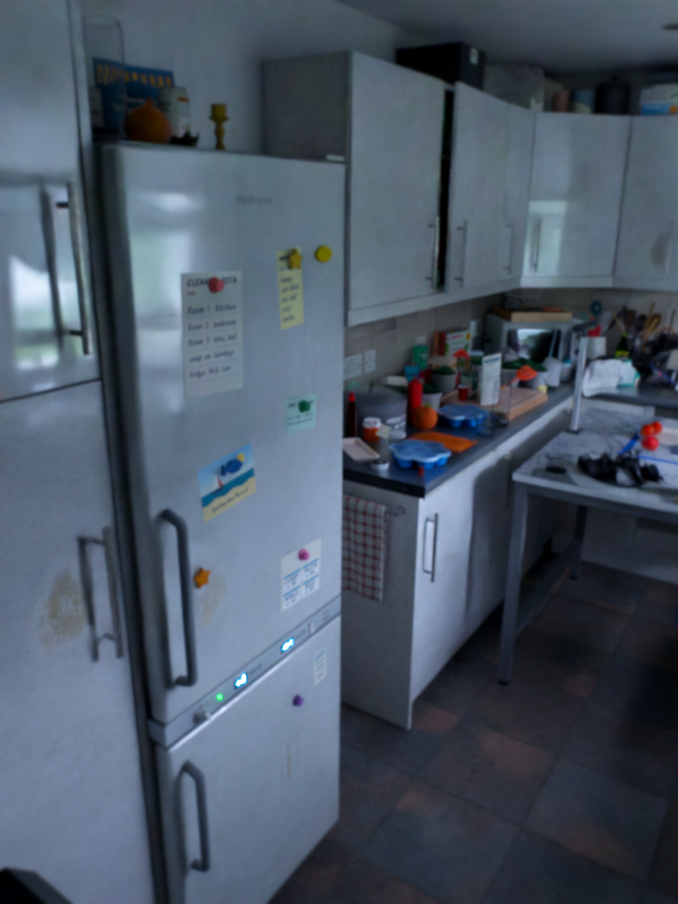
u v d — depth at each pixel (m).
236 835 1.599
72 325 1.064
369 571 2.304
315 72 2.054
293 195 1.354
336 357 1.580
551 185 3.276
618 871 1.946
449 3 2.393
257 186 1.267
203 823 1.409
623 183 3.366
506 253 3.174
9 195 0.945
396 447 2.411
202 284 1.198
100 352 1.116
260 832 1.684
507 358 3.497
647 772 2.295
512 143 3.008
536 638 3.021
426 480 2.231
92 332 1.096
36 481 1.062
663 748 2.399
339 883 1.908
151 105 1.170
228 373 1.293
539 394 3.147
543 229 3.335
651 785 2.242
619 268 3.450
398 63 2.688
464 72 2.599
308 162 1.376
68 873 1.260
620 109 3.240
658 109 3.201
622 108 3.241
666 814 2.134
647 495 2.273
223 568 1.386
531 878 1.924
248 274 1.290
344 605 2.491
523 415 2.945
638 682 2.739
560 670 2.811
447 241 2.603
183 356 1.193
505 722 2.522
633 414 3.180
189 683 1.304
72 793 1.234
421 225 2.482
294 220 1.370
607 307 3.834
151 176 1.070
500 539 2.938
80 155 1.026
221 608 1.404
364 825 2.092
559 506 3.636
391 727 2.494
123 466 1.208
